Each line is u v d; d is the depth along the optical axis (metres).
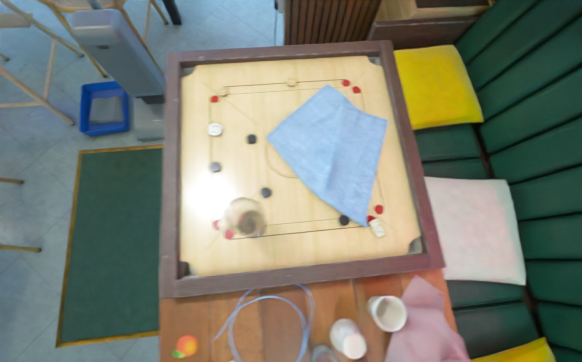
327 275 0.667
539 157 0.954
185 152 0.762
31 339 1.313
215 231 0.706
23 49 1.760
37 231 1.452
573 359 0.889
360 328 0.702
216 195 0.732
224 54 0.834
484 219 0.965
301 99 0.824
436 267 0.683
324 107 0.818
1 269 1.394
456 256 0.929
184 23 1.867
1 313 1.339
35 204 1.491
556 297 0.928
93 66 1.746
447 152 1.180
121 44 1.102
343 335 0.625
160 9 1.892
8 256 1.412
